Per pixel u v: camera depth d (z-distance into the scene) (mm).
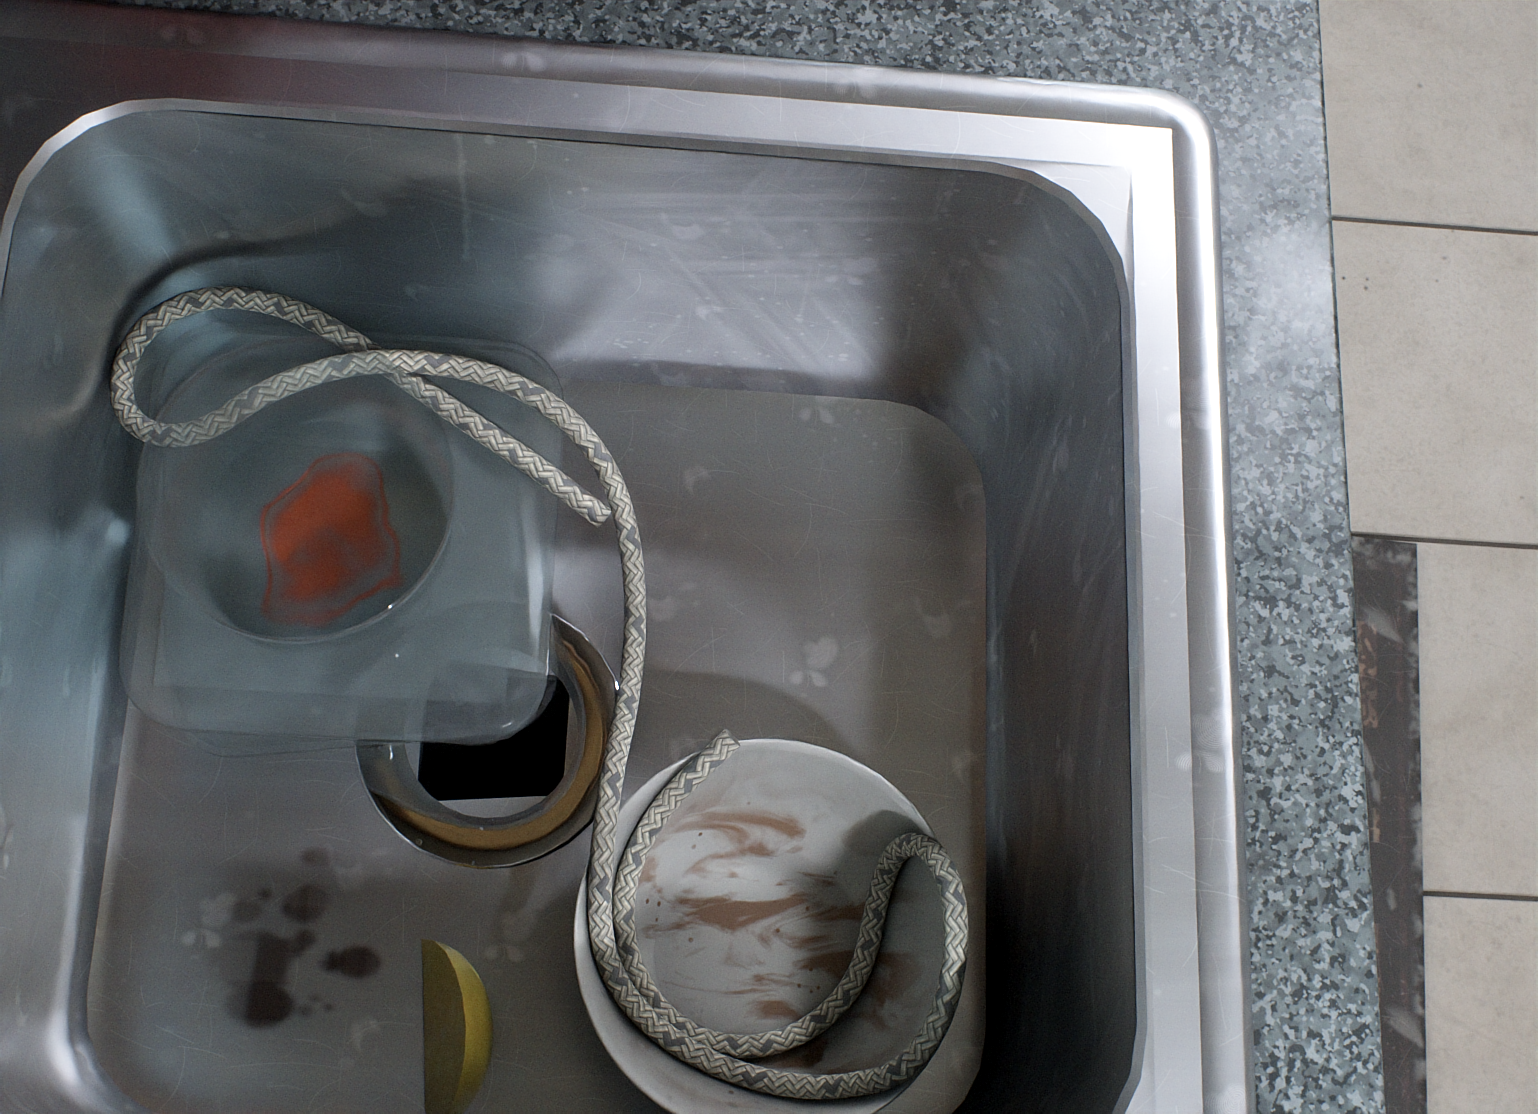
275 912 769
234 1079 748
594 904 720
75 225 697
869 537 839
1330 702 644
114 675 778
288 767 787
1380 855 1579
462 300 791
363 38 683
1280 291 689
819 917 783
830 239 739
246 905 768
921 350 818
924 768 810
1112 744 652
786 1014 770
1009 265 743
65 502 714
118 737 779
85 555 738
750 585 828
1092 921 658
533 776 810
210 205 729
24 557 676
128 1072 744
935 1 713
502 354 834
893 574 835
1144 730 633
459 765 969
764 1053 757
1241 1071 600
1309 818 631
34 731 692
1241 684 643
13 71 669
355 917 771
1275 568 657
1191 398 669
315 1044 755
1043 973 713
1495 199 1789
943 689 821
